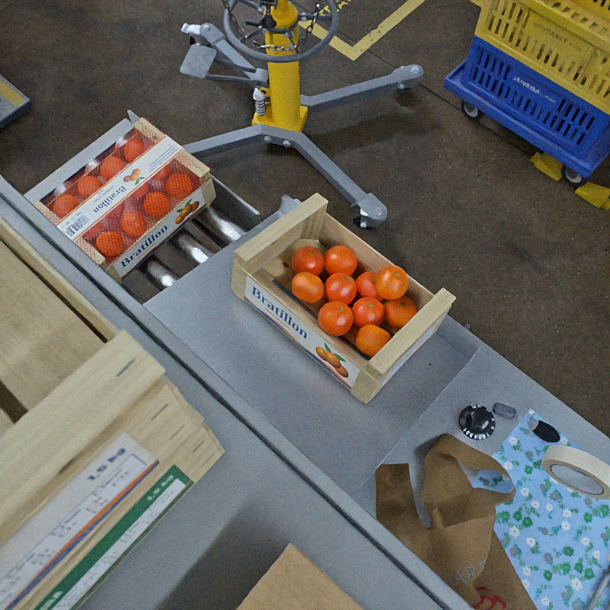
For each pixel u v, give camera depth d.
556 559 0.948
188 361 0.475
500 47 1.959
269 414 0.935
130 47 2.470
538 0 1.765
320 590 0.381
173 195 1.249
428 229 2.127
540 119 2.061
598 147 2.083
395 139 2.287
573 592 0.929
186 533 0.435
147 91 2.376
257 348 0.997
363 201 2.046
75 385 0.261
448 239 2.111
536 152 2.266
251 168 2.229
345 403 0.968
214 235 1.366
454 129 2.308
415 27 2.525
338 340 1.024
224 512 0.441
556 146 2.084
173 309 1.012
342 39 2.495
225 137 2.162
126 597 0.418
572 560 0.948
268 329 1.021
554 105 1.982
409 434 1.028
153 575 0.423
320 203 1.059
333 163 2.119
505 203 2.173
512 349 1.947
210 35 2.354
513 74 2.007
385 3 2.581
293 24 1.817
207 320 1.011
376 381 0.909
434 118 2.329
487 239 2.112
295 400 0.956
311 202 1.056
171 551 0.430
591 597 0.927
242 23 2.529
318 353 0.973
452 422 1.037
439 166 2.238
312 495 0.446
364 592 0.420
